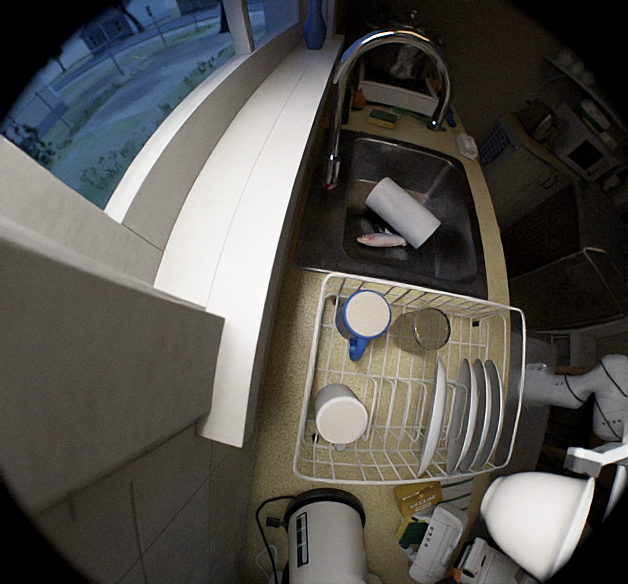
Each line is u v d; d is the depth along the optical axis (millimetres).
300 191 442
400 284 293
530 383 491
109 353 52
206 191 181
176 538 83
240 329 152
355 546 197
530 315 1066
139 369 67
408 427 341
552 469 906
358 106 540
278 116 210
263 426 360
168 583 56
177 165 150
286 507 316
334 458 347
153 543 60
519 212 1208
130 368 62
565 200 700
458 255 512
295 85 234
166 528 76
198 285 159
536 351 565
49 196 53
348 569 152
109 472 50
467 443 186
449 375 382
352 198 679
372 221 659
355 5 454
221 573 145
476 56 529
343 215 456
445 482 325
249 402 146
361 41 156
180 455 109
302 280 424
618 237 449
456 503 308
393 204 557
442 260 593
